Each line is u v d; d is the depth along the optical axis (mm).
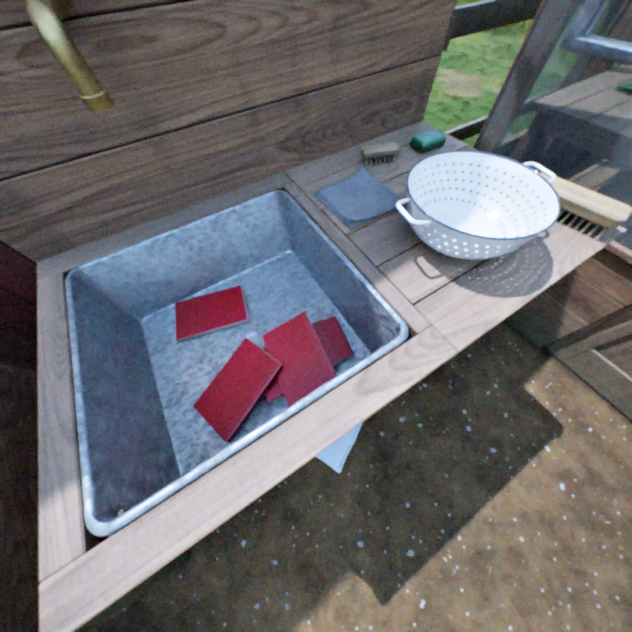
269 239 665
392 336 428
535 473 985
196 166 503
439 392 1155
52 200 424
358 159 633
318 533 911
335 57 493
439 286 422
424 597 820
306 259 657
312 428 314
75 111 365
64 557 258
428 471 998
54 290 441
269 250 696
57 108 354
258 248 668
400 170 602
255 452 302
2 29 295
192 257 579
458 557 867
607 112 848
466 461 1012
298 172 610
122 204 482
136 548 260
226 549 895
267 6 391
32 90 332
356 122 621
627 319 910
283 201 587
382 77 573
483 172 469
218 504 277
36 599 452
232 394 492
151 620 811
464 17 1162
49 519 275
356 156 640
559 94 932
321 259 556
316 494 970
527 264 441
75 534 267
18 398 600
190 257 576
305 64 475
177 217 535
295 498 966
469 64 3324
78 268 465
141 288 567
